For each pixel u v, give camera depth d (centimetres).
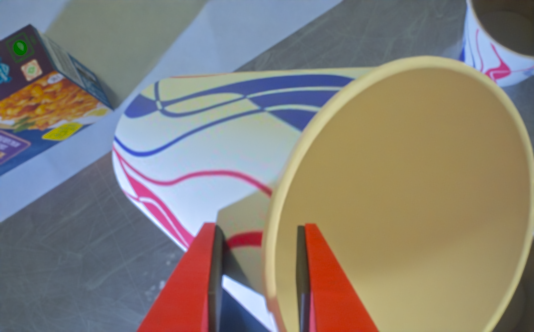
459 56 60.0
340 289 17.1
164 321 15.8
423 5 60.8
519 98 59.1
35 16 63.9
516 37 58.8
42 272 60.9
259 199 18.2
